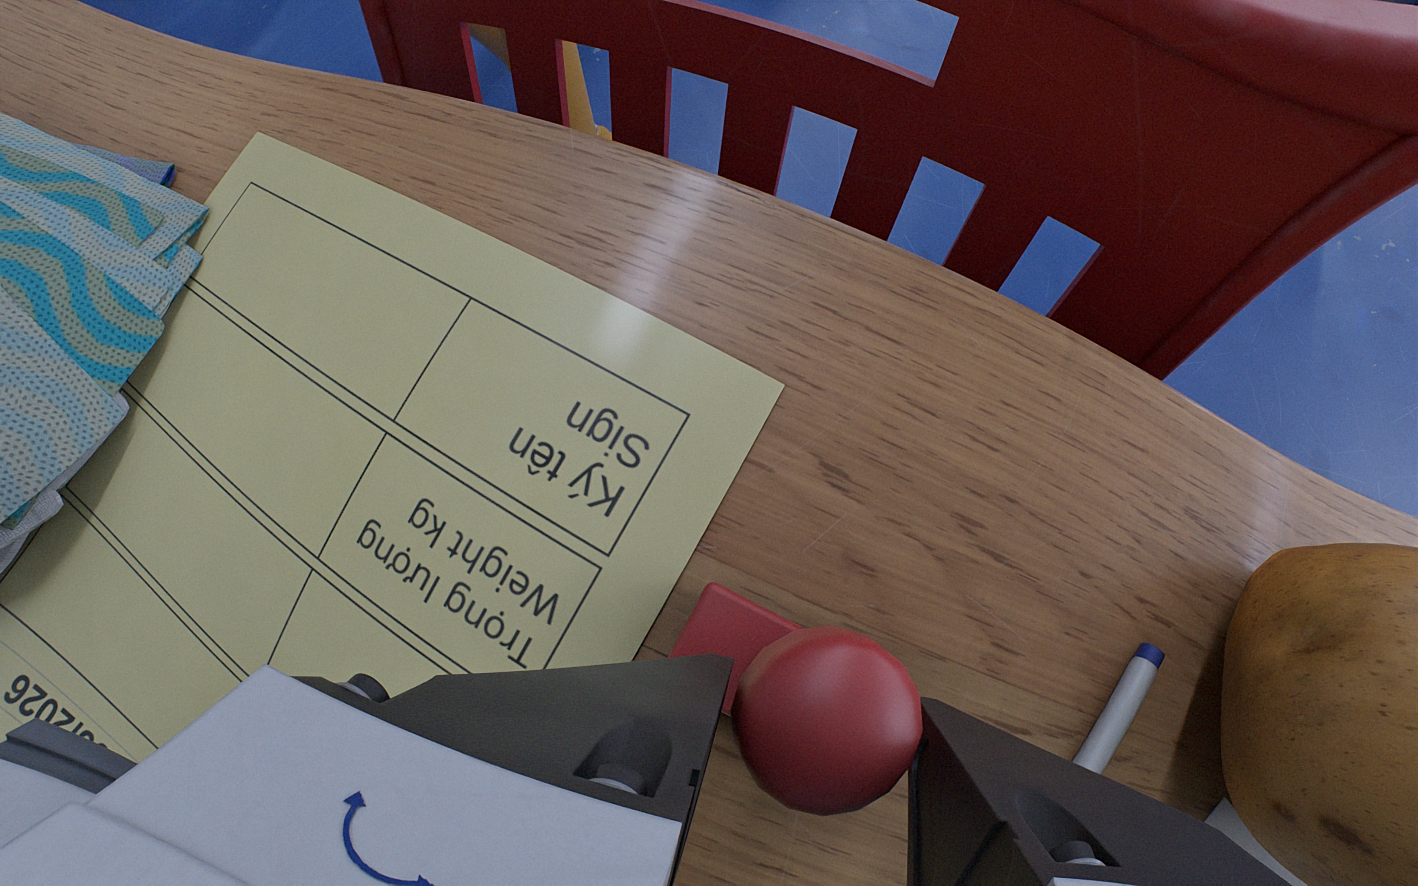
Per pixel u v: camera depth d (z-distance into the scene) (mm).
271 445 168
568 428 166
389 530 162
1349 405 916
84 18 217
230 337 176
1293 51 121
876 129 209
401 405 169
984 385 166
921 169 1028
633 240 178
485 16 226
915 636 153
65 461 154
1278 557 131
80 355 156
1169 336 215
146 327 170
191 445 169
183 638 156
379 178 187
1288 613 115
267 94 200
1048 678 149
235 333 176
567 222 180
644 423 166
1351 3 122
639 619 155
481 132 189
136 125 202
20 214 161
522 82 254
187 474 167
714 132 1051
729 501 162
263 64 205
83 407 157
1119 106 156
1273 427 913
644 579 157
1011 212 211
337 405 169
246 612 157
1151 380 166
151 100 205
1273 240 159
